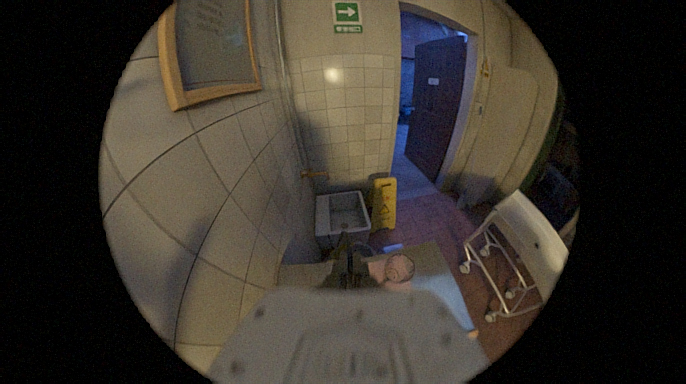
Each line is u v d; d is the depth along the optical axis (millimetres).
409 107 4044
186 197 135
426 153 1975
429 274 332
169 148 106
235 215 255
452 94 1179
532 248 293
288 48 657
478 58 652
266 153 454
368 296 53
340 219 1539
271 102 503
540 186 1260
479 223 1209
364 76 834
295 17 520
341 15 542
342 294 55
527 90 403
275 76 531
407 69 3607
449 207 1511
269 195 445
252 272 257
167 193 101
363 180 1436
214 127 205
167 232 89
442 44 968
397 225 1430
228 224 226
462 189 1581
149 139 70
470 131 1166
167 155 103
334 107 962
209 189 189
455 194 1674
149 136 69
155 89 60
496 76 673
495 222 545
